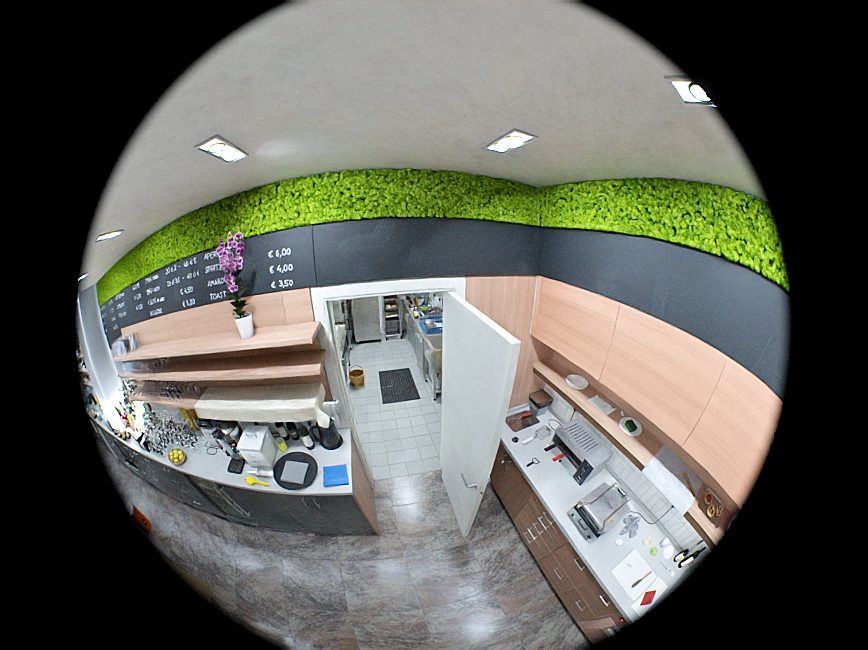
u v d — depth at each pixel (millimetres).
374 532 1465
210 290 1019
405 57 231
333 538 1382
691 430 469
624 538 622
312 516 1198
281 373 1103
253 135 388
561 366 1824
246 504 1017
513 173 1133
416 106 465
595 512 809
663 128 198
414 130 641
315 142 610
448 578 1088
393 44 181
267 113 309
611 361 1036
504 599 800
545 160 824
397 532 1559
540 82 273
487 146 757
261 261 1094
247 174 678
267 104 268
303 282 1221
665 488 531
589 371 1207
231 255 812
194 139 209
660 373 710
